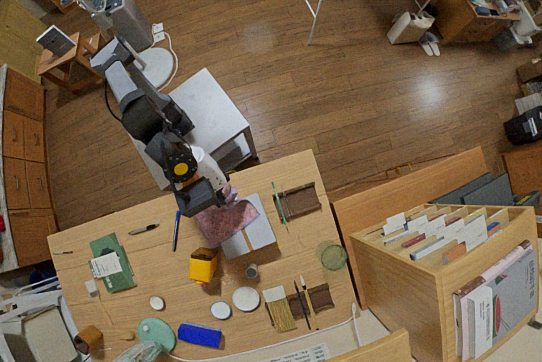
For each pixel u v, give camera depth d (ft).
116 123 5.039
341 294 2.383
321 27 5.237
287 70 5.133
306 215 2.449
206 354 2.319
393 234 2.013
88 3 2.568
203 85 2.718
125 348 2.307
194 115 2.689
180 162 1.133
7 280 3.477
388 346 1.058
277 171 2.483
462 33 4.553
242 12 5.268
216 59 5.155
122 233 2.426
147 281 2.386
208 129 2.676
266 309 2.370
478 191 2.083
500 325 0.874
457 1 3.974
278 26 5.232
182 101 2.703
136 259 2.404
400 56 5.194
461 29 4.326
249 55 5.163
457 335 0.993
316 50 5.180
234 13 5.266
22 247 3.388
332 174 4.955
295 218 2.447
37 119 4.570
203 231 2.370
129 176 4.942
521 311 0.876
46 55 3.637
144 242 2.420
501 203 2.072
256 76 5.119
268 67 5.138
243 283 2.393
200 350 2.323
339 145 5.002
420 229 1.958
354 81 5.122
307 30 5.226
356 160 4.979
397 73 5.152
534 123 4.126
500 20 3.855
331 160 4.977
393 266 1.553
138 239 2.422
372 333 2.003
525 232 1.051
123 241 2.419
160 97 2.020
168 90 5.097
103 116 5.055
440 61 5.205
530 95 4.496
